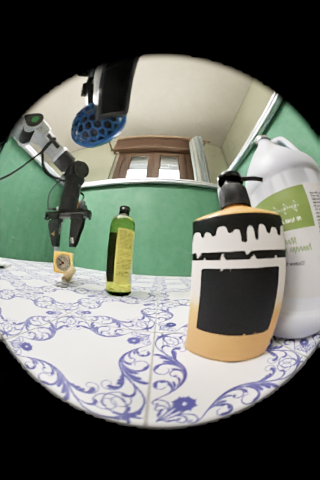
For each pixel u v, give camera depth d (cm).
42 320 7.0
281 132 14.3
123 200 78.6
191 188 80.1
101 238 74.2
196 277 8.8
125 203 78.0
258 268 6.1
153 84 53.2
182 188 79.9
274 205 8.3
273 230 6.1
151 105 90.5
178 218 76.4
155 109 98.1
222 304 6.9
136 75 34.1
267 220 6.3
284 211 7.1
